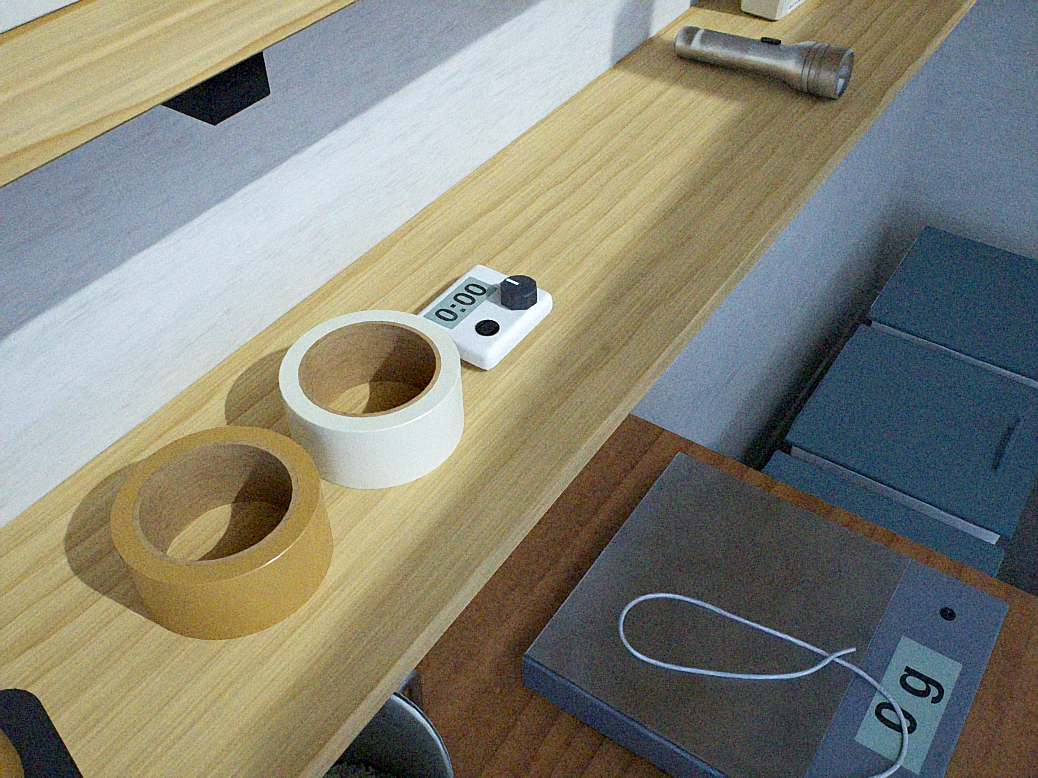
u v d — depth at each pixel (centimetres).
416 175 76.2
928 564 111.9
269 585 49.0
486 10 75.5
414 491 57.5
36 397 54.5
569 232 75.9
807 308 216.0
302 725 47.1
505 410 62.2
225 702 48.0
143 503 51.2
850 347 205.7
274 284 67.4
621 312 69.0
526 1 79.5
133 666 49.4
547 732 97.8
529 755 96.1
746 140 85.6
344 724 47.2
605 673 95.7
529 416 61.8
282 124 62.2
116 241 55.0
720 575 103.8
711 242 74.9
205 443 53.7
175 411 62.3
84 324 55.3
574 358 65.6
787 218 78.7
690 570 104.3
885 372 200.1
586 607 101.1
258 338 67.3
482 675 102.3
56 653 50.0
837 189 196.1
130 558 48.3
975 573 111.0
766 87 92.4
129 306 57.5
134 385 60.3
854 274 247.4
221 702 48.0
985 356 203.4
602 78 94.0
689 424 171.3
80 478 58.4
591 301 69.9
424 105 73.6
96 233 53.7
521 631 106.1
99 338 56.6
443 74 74.1
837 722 92.3
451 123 77.4
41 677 49.0
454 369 57.8
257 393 63.4
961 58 229.0
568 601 101.7
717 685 94.7
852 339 207.5
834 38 99.8
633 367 64.9
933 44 100.0
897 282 221.2
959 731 91.7
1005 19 219.0
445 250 74.4
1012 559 222.2
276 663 49.5
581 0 86.6
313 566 51.4
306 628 50.9
